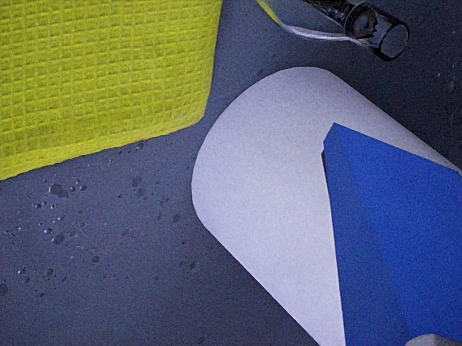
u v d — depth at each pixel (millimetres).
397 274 108
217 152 502
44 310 510
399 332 99
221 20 476
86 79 432
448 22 569
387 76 564
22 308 501
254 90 505
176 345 584
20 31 403
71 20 415
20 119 423
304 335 652
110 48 432
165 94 458
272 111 494
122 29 431
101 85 438
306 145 475
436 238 122
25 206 468
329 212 453
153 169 501
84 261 508
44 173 464
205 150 508
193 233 542
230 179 494
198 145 510
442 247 121
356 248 119
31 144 429
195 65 459
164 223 526
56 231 487
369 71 554
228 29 481
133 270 531
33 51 411
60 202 479
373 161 139
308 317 466
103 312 535
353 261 118
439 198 136
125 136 454
